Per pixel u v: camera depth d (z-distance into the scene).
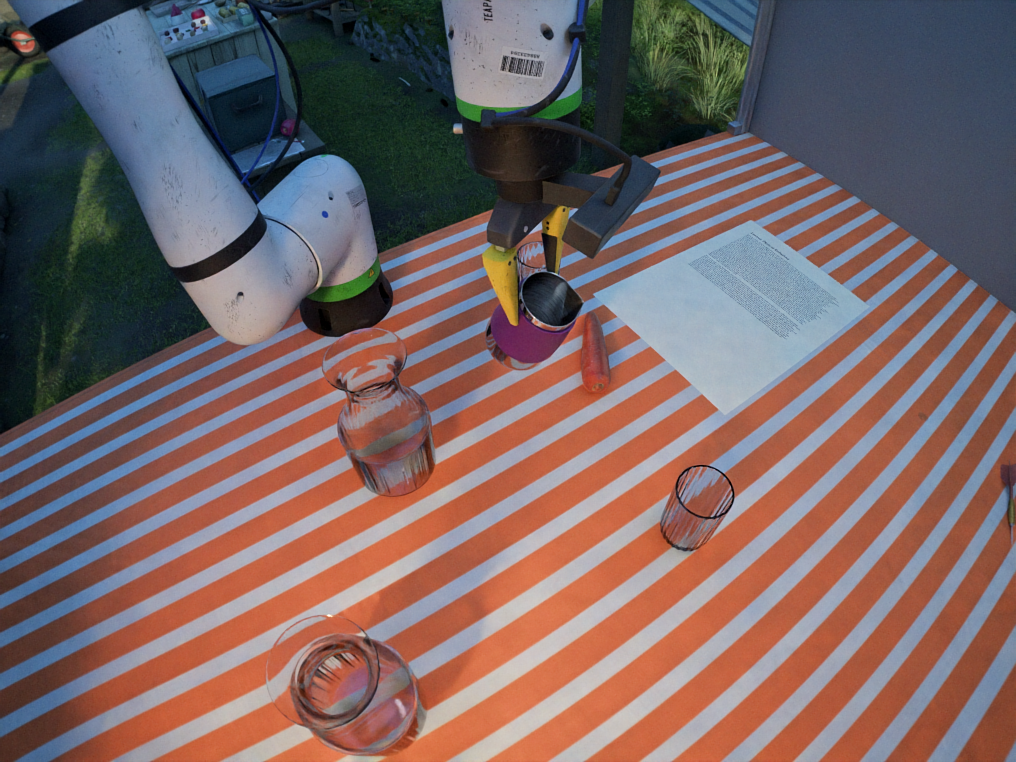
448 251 1.007
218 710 0.519
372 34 3.909
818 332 0.872
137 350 1.992
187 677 0.540
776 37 1.123
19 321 2.139
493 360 0.839
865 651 0.545
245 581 0.620
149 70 0.449
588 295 0.928
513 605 0.607
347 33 4.437
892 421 0.754
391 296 0.915
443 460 0.730
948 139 0.895
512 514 0.680
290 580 0.623
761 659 0.554
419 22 3.543
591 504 0.687
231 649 0.565
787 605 0.591
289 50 4.193
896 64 0.913
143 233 2.518
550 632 0.586
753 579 0.615
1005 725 0.473
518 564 0.638
